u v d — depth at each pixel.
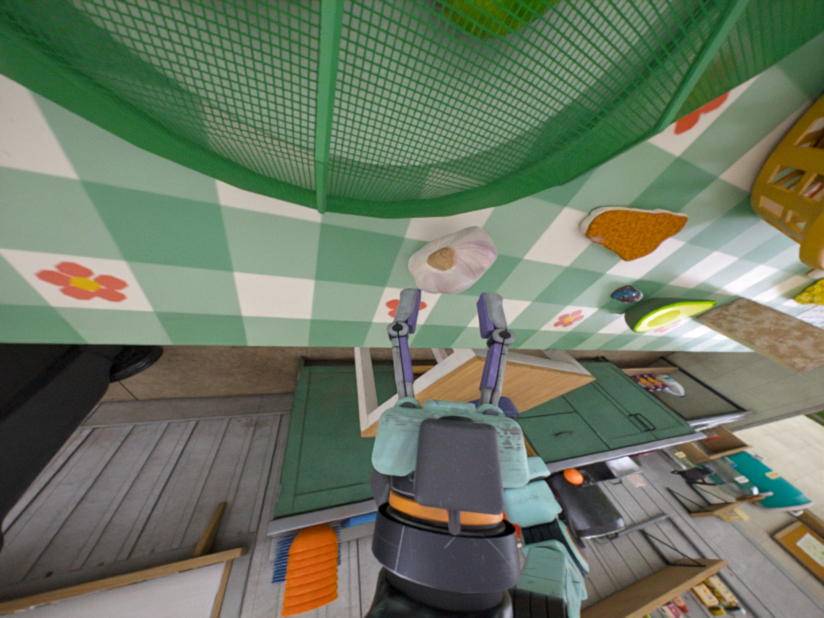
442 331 0.305
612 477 1.421
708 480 2.014
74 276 0.168
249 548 1.073
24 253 0.151
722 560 1.313
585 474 1.341
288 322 0.241
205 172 0.092
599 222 0.203
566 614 0.197
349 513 0.843
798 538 1.741
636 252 0.242
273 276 0.197
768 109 0.168
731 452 1.972
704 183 0.206
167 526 1.071
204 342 0.241
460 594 0.062
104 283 0.176
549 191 0.185
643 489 1.791
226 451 1.362
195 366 1.325
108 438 1.283
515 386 0.535
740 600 1.357
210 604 0.926
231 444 1.397
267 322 0.236
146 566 0.966
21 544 0.940
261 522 1.154
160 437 1.340
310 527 0.858
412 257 0.192
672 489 1.857
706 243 0.268
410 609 0.061
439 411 0.097
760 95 0.160
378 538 0.074
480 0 0.082
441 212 0.118
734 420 2.049
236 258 0.180
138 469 1.203
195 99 0.115
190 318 0.215
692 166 0.191
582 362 2.258
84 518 1.033
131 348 1.038
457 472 0.065
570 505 1.243
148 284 0.182
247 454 1.375
